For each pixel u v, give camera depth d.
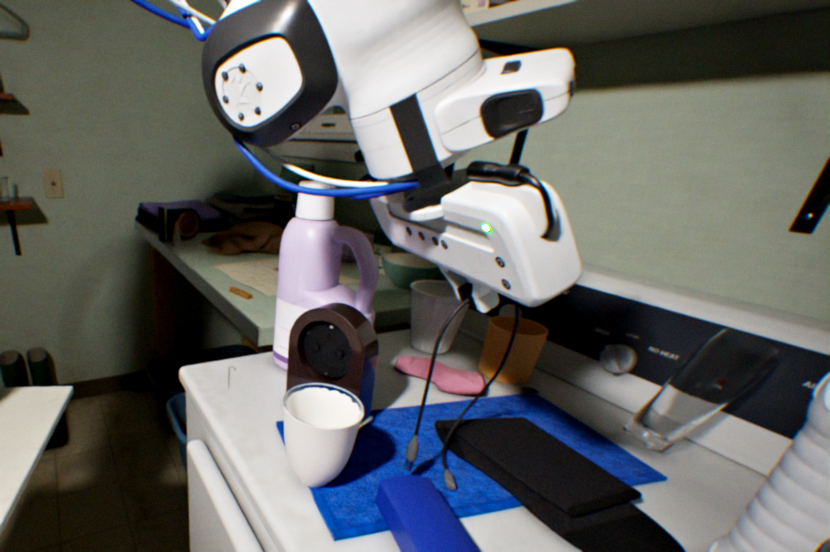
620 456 0.518
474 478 0.477
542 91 0.245
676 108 0.705
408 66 0.261
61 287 2.009
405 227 0.395
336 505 0.435
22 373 2.097
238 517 0.513
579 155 0.842
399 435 0.543
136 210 2.002
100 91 1.762
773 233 0.630
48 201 1.847
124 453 1.887
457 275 0.390
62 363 2.156
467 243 0.312
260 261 1.306
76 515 1.573
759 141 0.629
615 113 0.780
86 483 1.718
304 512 0.431
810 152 0.589
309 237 0.590
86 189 1.886
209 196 2.109
